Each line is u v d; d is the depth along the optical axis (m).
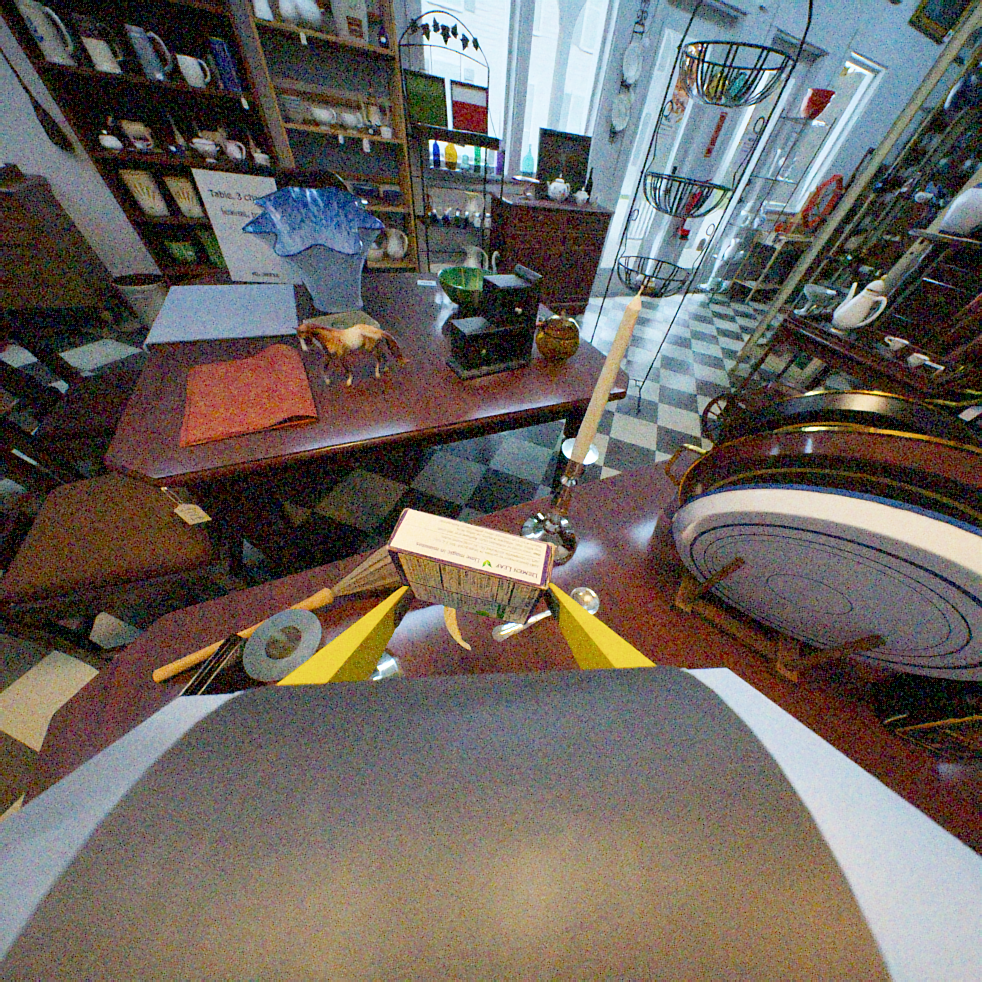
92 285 1.907
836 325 1.571
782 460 0.339
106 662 0.880
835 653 0.380
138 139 1.759
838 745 0.404
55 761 0.314
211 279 1.086
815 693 0.442
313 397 0.724
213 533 0.800
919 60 3.485
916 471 0.271
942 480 0.264
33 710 0.883
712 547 0.415
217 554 0.786
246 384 0.727
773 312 2.510
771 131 3.435
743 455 0.370
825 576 0.330
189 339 0.815
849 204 2.016
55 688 0.919
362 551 1.314
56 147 1.727
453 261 2.935
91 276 1.920
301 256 0.834
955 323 1.567
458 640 0.427
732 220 4.041
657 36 2.428
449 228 2.742
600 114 2.617
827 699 0.439
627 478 0.684
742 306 4.357
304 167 2.152
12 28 1.324
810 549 0.315
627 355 2.873
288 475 0.729
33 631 0.702
